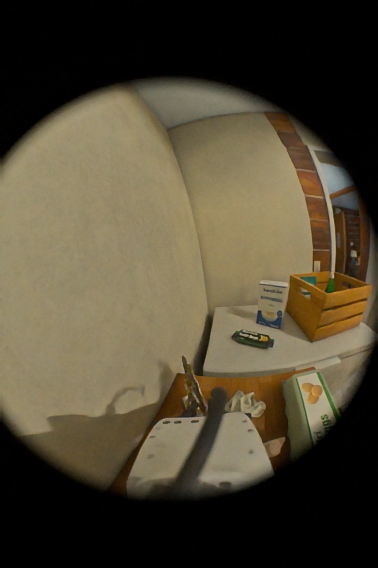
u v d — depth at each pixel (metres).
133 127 0.154
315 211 0.341
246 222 0.630
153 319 0.247
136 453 0.097
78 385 0.087
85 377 0.099
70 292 0.104
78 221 0.107
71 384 0.080
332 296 0.185
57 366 0.074
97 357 0.122
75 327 0.104
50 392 0.055
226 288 0.832
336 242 1.161
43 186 0.054
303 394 0.085
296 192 0.371
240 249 0.708
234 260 0.748
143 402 0.178
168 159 0.419
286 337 0.363
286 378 0.177
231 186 0.570
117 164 0.145
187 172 0.629
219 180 0.582
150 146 0.254
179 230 0.440
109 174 0.135
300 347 0.278
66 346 0.090
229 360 0.387
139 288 0.214
